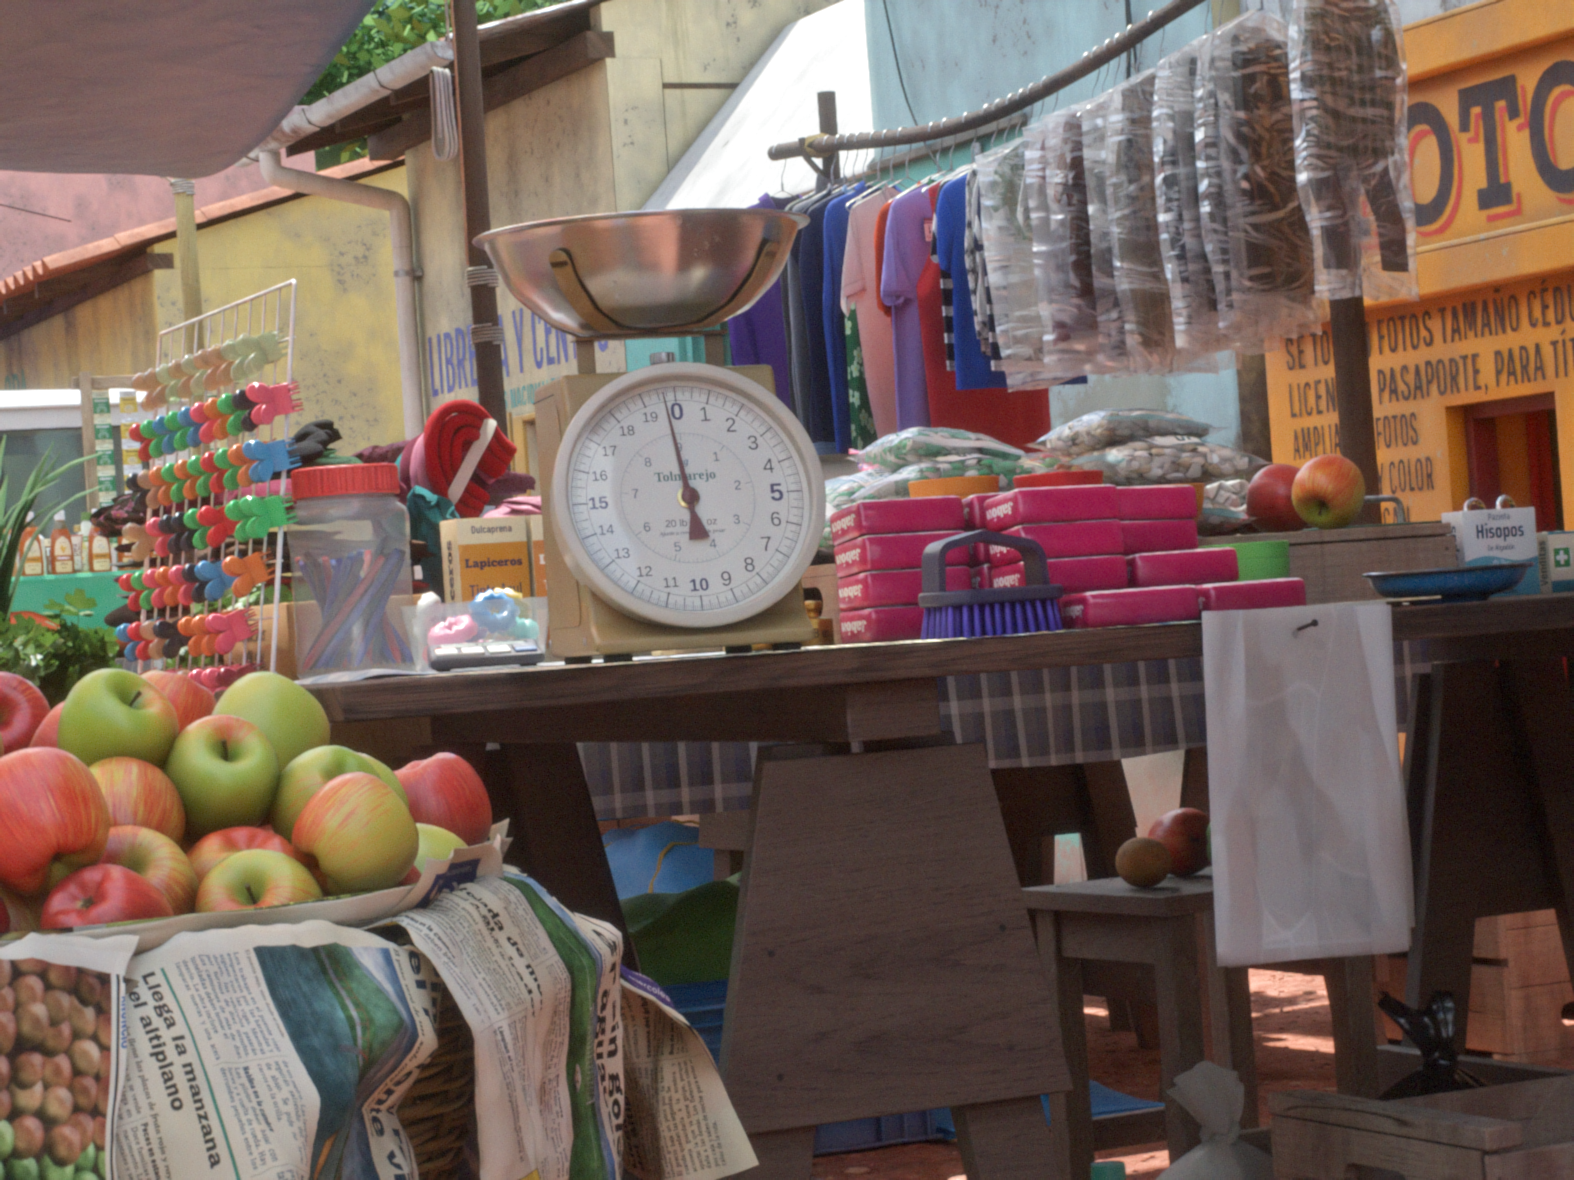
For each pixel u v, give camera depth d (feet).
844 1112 9.077
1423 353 25.112
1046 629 9.447
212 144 24.246
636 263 9.014
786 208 24.624
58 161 24.444
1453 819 13.222
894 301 23.002
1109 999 20.135
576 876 11.776
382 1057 6.649
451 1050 7.231
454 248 43.227
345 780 6.960
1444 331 24.850
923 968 9.186
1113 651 9.182
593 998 7.486
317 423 16.309
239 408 11.508
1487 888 13.385
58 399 46.082
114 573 37.426
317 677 10.358
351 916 6.837
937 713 9.093
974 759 9.272
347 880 6.910
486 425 16.295
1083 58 21.741
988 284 22.048
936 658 8.970
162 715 7.248
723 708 9.683
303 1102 6.418
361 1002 6.626
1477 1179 9.922
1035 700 16.232
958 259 22.537
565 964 7.378
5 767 6.672
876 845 9.145
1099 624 9.444
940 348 22.821
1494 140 24.206
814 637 8.993
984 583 9.852
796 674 8.807
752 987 8.986
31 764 6.671
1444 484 24.987
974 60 30.924
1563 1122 11.292
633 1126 8.204
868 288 23.675
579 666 8.595
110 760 7.146
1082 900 12.450
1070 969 12.731
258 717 7.570
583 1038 7.433
